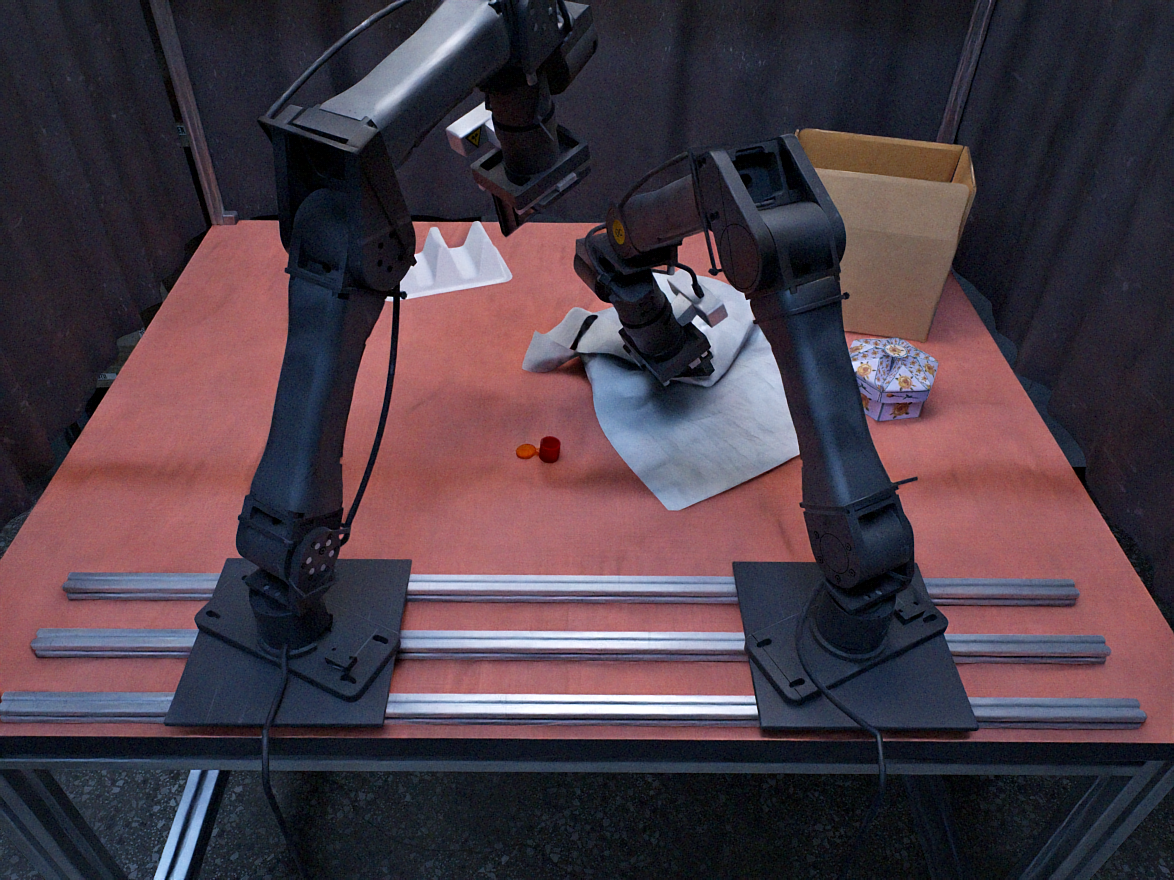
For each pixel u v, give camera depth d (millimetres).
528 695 798
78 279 1111
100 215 1147
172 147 1365
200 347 1227
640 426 1106
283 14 1302
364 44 1323
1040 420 1124
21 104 1009
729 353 1157
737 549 957
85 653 843
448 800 1591
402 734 791
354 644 818
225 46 1334
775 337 752
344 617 841
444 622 882
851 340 1252
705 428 1104
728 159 733
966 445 1087
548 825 1558
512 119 826
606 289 1011
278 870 1497
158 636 845
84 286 1124
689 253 1430
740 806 1587
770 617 857
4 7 968
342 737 789
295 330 708
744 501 1012
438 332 1258
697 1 1303
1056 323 1128
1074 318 1109
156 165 1316
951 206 1123
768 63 1351
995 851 1531
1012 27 1254
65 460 1054
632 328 1026
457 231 1478
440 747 799
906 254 1172
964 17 1302
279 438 731
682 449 1074
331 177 688
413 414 1122
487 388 1163
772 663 806
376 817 1567
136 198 1271
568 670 842
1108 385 1027
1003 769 842
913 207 1134
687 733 794
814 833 1552
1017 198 1244
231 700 785
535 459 1062
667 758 841
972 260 1357
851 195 1144
